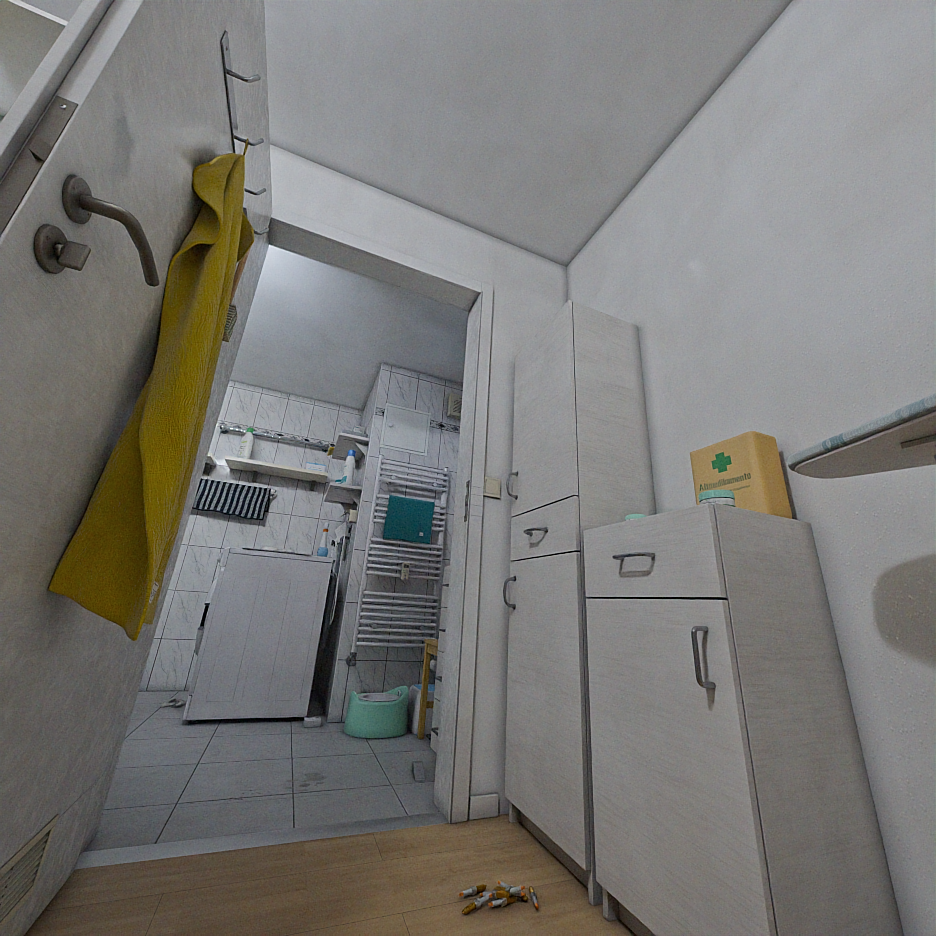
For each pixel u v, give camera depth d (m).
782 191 1.139
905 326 0.837
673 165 1.572
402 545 2.558
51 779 0.714
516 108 1.528
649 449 1.414
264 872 0.954
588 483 1.266
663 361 1.434
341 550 2.700
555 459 1.365
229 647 2.099
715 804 0.701
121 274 0.620
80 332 0.550
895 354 0.843
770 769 0.684
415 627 2.433
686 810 0.745
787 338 1.052
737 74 1.363
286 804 1.272
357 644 2.199
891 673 0.763
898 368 0.835
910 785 0.715
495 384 1.793
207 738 1.794
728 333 1.215
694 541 0.830
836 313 0.958
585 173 1.736
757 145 1.241
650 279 1.574
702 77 1.406
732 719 0.700
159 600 1.187
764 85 1.257
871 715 0.777
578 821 0.979
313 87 1.507
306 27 1.349
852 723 0.791
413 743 1.911
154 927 0.779
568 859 1.050
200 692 2.003
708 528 0.807
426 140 1.653
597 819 0.928
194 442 0.767
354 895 0.900
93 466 0.649
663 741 0.812
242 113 1.012
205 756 1.598
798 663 0.782
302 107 1.571
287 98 1.546
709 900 0.682
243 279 1.334
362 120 1.600
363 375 3.053
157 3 0.575
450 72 1.438
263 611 2.201
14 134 0.422
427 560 2.591
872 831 0.730
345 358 2.853
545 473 1.407
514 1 1.260
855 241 0.949
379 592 2.323
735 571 0.789
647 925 0.773
